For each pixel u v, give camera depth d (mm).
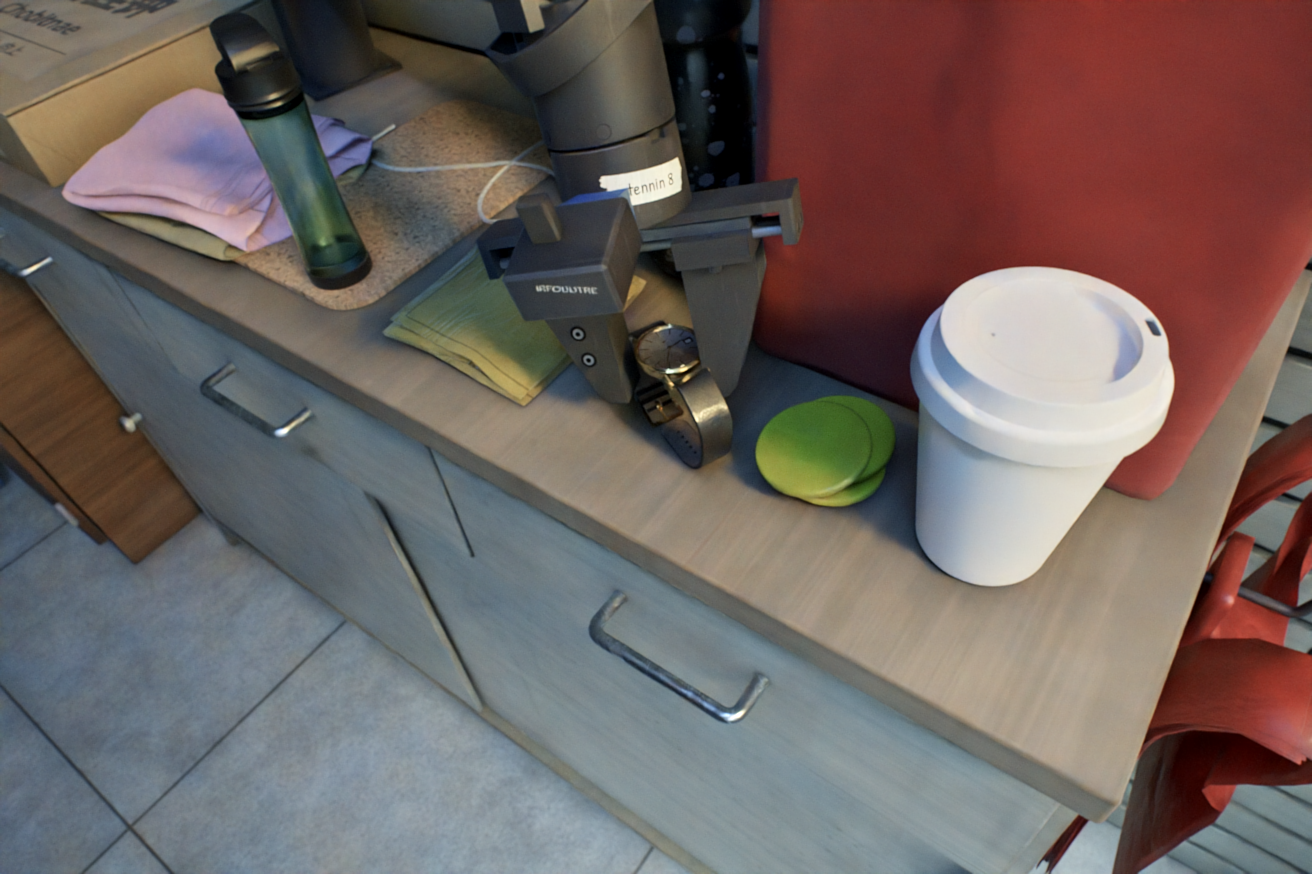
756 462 424
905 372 441
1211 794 443
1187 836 477
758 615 393
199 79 770
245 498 1137
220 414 917
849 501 415
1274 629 485
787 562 403
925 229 378
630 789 960
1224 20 268
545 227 312
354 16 764
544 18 320
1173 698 419
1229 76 277
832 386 478
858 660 367
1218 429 434
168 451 1255
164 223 634
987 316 319
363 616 1181
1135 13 280
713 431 409
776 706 490
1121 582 381
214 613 1380
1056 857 564
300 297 578
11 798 1200
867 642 372
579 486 445
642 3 323
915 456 439
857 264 416
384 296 571
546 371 499
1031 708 346
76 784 1206
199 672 1310
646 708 738
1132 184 315
